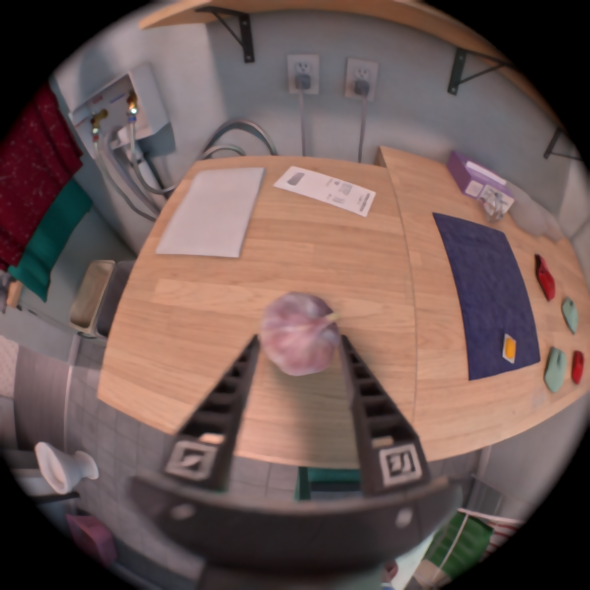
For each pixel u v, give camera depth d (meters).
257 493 0.852
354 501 0.055
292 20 0.177
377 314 0.284
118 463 0.866
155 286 0.317
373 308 0.288
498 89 0.149
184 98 0.373
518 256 0.317
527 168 0.290
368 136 0.452
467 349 0.251
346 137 0.471
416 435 0.075
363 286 0.301
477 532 0.235
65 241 0.561
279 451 0.221
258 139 0.513
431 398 0.233
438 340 0.263
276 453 0.220
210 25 0.174
